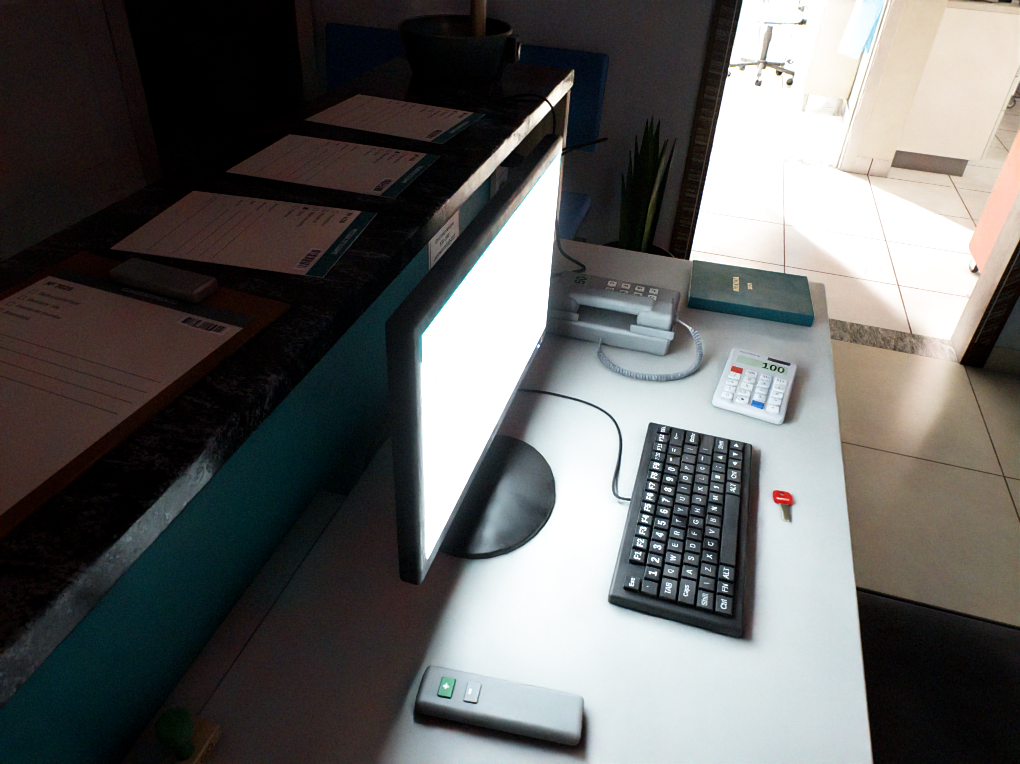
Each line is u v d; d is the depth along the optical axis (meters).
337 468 0.933
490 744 0.651
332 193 0.819
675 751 0.653
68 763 0.560
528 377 1.103
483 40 1.160
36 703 0.515
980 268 2.933
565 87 1.286
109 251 0.686
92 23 2.727
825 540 0.865
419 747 0.646
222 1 4.419
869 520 1.924
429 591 0.781
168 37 4.481
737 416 1.049
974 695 1.017
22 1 2.428
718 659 0.730
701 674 0.716
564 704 0.665
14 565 0.393
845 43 4.326
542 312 0.958
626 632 0.751
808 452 0.992
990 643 1.086
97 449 0.463
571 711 0.660
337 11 2.520
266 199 0.798
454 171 0.890
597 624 0.757
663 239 2.630
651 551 0.813
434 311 0.545
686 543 0.825
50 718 0.532
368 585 0.784
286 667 0.702
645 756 0.648
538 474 0.918
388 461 0.941
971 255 3.281
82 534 0.412
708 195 3.712
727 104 5.095
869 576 1.773
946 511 1.964
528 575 0.804
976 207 3.755
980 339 2.483
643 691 0.699
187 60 4.678
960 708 1.002
